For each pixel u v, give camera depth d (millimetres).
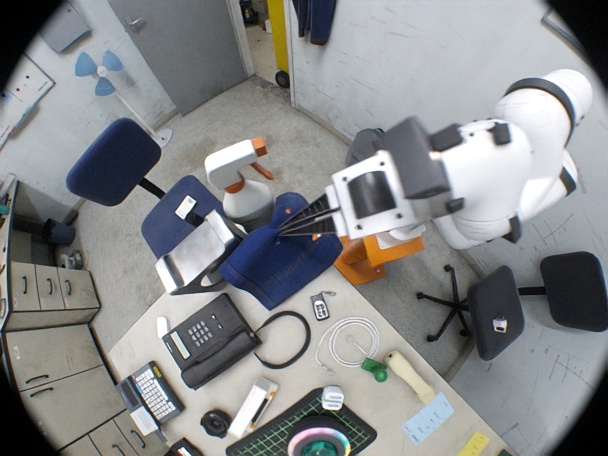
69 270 876
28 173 671
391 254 532
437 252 1153
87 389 582
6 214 477
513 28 217
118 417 543
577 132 234
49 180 878
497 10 213
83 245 1175
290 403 321
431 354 948
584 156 244
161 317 363
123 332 973
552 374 333
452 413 287
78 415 415
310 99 1318
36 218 892
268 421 305
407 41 522
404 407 307
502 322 539
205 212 759
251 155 188
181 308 383
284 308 388
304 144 1417
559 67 182
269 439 287
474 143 99
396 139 83
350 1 514
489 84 409
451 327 994
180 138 1489
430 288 1082
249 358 353
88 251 1158
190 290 266
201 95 1538
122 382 271
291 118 1513
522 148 77
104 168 473
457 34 365
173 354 301
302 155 1383
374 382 333
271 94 1636
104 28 549
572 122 67
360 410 312
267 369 346
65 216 1193
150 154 630
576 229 361
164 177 1358
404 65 622
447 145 76
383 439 282
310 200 1269
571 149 277
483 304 620
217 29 1074
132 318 1011
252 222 326
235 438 286
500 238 775
